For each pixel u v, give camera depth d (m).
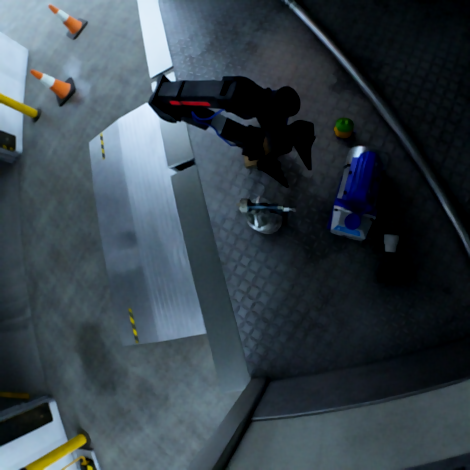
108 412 2.283
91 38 2.782
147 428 2.137
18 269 2.843
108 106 2.538
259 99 0.548
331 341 0.819
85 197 2.528
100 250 2.411
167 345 2.121
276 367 0.867
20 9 3.736
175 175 1.041
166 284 2.076
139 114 2.298
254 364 0.891
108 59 2.624
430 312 0.731
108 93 2.559
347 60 0.816
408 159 0.780
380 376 0.658
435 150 0.753
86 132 2.609
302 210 0.879
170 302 2.055
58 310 2.560
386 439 0.411
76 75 2.783
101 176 2.439
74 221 2.556
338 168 0.850
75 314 2.474
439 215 0.741
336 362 0.809
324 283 0.841
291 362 0.853
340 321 0.816
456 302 0.707
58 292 2.573
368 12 0.839
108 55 2.633
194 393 2.019
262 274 0.906
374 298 0.789
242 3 1.012
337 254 0.834
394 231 0.783
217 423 1.941
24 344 2.745
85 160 2.573
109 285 2.336
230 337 0.925
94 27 2.795
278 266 0.891
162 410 2.100
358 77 0.804
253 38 0.981
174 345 2.101
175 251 2.070
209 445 0.518
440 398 0.466
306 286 0.858
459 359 0.576
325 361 0.820
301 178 0.887
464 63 0.723
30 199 2.848
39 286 2.686
